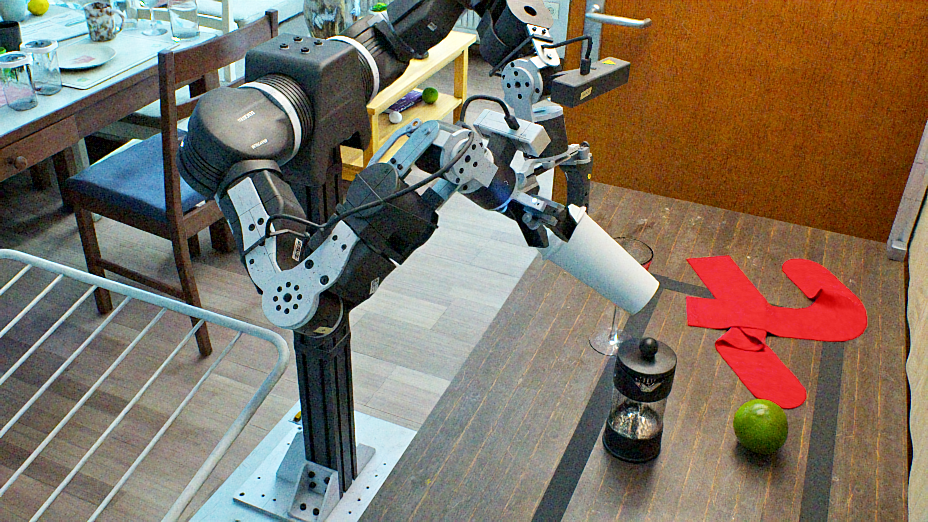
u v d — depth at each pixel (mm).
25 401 2323
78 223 2496
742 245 1616
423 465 1125
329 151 1088
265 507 1428
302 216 955
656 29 1862
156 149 2581
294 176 1080
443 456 1140
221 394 2374
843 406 1245
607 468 1130
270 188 924
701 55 1851
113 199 2358
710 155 1952
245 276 2861
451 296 2801
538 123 1033
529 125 934
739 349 1347
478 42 4708
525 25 1041
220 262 2927
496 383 1266
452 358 2536
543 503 1077
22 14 2680
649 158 2014
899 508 1085
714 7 1792
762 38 1784
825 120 1813
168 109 2093
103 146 3651
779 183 1919
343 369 1338
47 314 2652
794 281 1515
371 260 876
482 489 1094
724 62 1839
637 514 1067
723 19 1797
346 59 1072
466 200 3345
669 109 1938
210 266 2905
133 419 2280
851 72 1746
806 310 1441
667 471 1129
